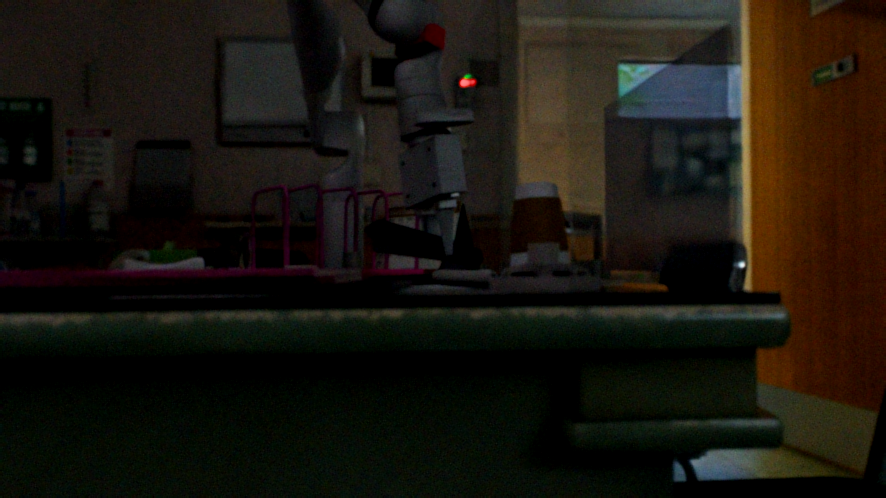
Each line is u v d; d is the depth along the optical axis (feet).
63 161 10.378
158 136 10.479
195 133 10.519
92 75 10.384
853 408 9.033
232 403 1.894
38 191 10.350
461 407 1.939
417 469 1.930
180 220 10.462
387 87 10.453
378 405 1.923
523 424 1.952
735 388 1.919
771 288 10.609
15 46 10.333
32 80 10.349
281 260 4.582
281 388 1.904
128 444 1.874
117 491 1.871
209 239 10.500
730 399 1.918
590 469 1.965
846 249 9.136
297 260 4.582
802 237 9.941
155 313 1.750
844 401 9.188
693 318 1.838
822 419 9.576
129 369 1.874
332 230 4.951
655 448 1.854
